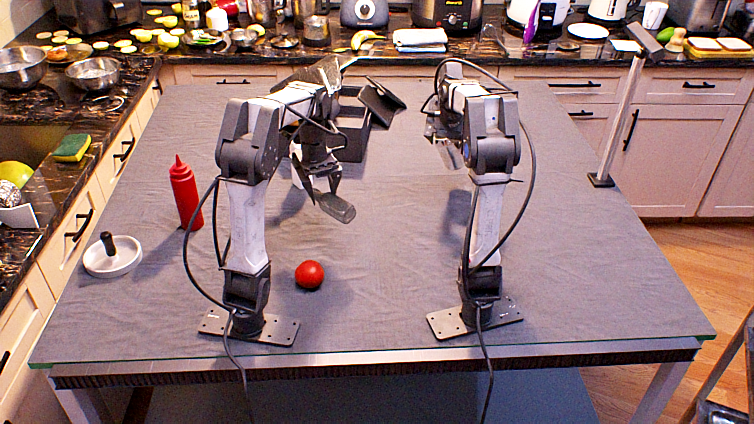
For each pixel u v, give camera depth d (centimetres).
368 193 153.7
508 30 237.8
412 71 219.8
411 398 176.2
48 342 112.5
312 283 122.6
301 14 229.5
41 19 239.4
